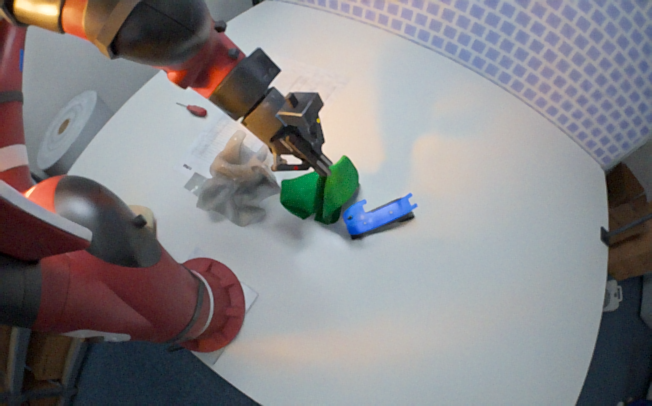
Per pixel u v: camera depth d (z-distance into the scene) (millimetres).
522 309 494
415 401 413
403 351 455
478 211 588
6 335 305
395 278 514
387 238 547
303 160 398
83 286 146
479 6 599
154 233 513
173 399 886
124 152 596
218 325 411
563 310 491
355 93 715
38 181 650
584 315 483
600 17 326
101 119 692
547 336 465
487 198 605
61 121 615
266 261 511
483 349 457
